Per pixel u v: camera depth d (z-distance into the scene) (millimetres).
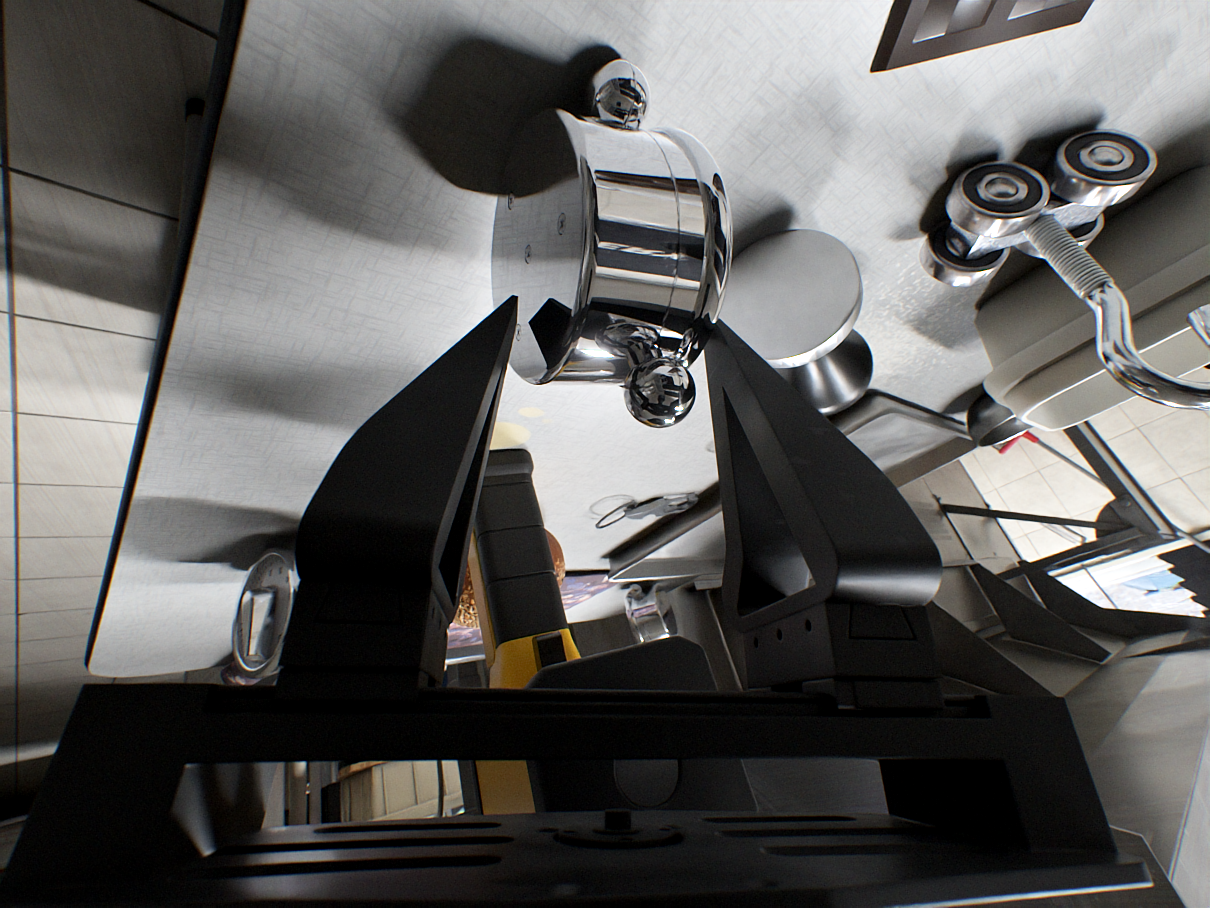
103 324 1002
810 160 186
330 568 83
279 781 532
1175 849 451
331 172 147
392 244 171
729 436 137
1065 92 191
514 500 289
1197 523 2372
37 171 774
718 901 63
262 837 94
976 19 151
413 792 2239
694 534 532
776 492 114
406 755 79
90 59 687
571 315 121
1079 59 181
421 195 159
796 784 617
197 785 78
